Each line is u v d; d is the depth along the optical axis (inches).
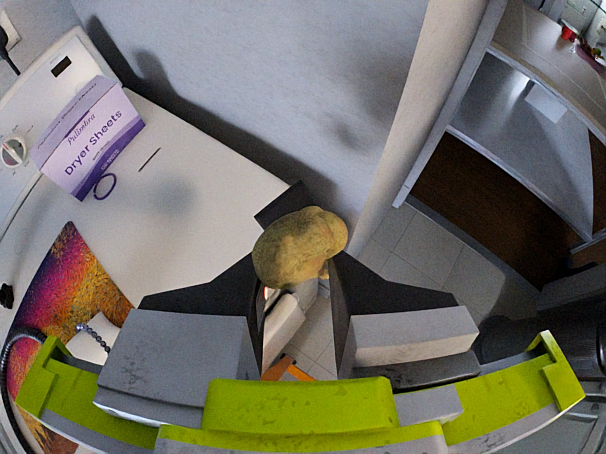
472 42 18.68
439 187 53.51
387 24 5.28
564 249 46.92
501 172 54.81
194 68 12.61
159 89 18.32
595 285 27.37
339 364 3.51
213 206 12.89
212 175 13.55
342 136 10.39
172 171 13.80
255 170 13.54
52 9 11.42
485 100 51.93
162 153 14.33
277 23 7.20
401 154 15.48
